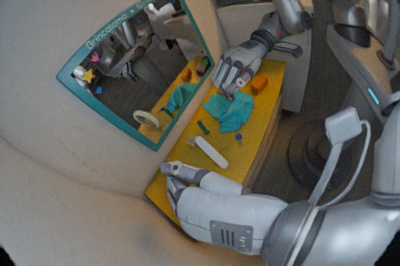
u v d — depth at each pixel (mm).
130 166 480
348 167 525
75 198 241
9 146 126
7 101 122
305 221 56
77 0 197
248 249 78
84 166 339
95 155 366
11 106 136
